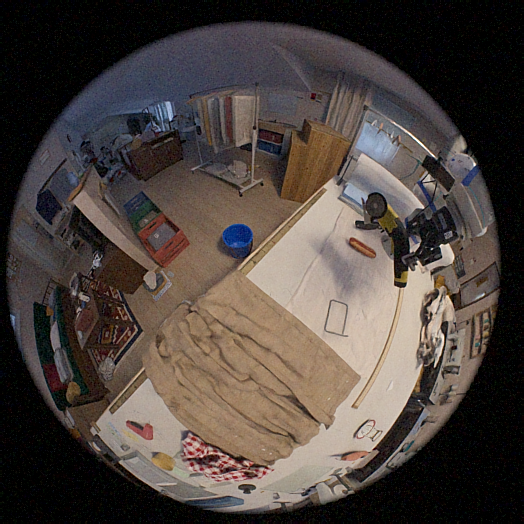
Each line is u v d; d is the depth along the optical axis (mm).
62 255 1295
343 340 343
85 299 601
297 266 439
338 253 467
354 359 314
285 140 1992
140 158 1652
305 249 467
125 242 822
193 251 1467
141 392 238
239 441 197
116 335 998
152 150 1731
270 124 1770
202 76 841
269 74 766
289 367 310
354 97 587
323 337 349
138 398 224
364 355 316
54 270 915
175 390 245
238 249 1252
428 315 312
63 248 1366
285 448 169
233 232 1376
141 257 1052
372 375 275
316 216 538
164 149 1922
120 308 1139
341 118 1096
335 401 256
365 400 239
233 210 1730
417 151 590
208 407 234
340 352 327
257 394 281
